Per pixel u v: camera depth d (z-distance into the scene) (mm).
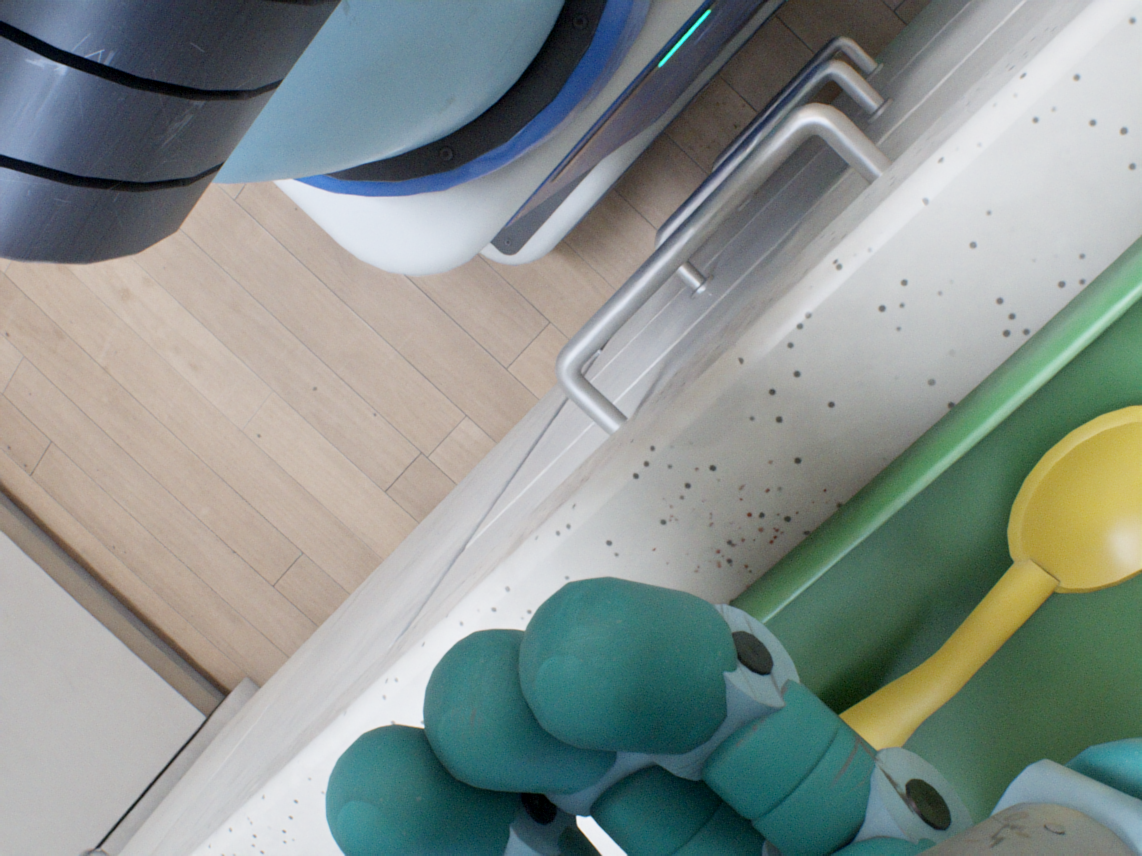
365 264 1164
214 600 1402
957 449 187
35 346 1316
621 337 797
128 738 1250
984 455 206
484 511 638
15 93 184
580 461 451
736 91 1005
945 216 193
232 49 202
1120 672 217
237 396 1269
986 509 210
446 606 274
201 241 1201
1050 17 200
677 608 135
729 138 1023
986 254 194
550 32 360
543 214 905
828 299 205
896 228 197
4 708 1163
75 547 1429
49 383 1332
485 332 1162
